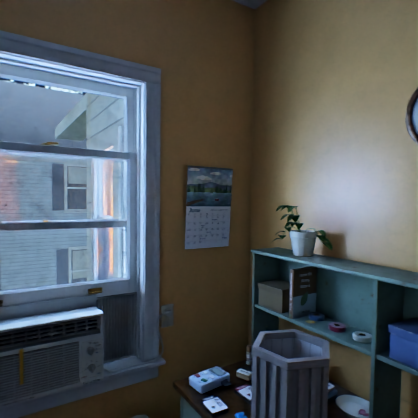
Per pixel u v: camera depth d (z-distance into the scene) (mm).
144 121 1612
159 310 1700
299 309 1474
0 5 1284
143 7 1583
